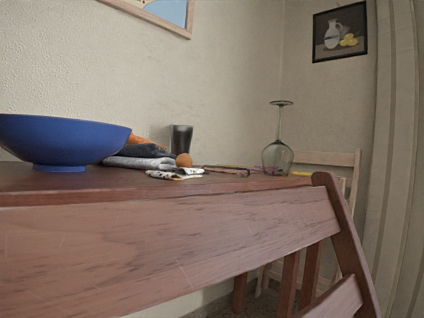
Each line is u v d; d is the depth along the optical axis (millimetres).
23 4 578
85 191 293
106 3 731
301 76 1402
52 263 120
